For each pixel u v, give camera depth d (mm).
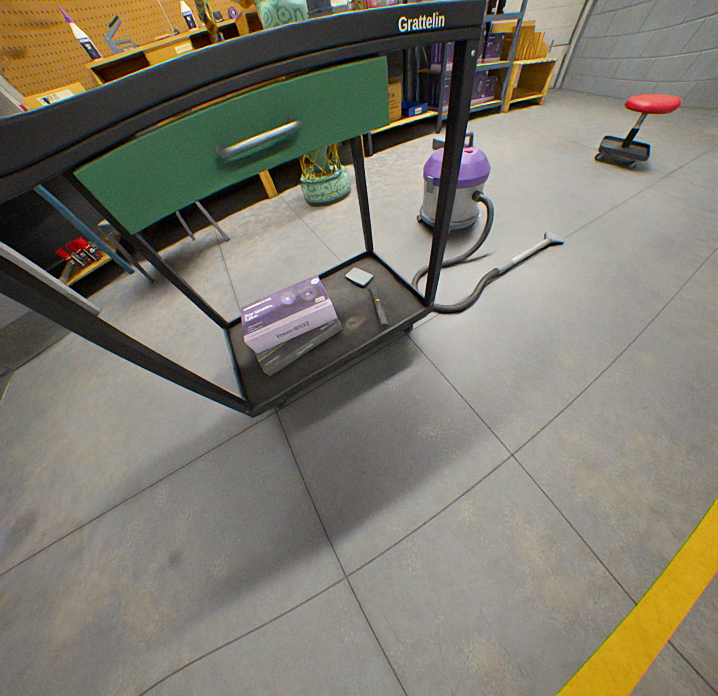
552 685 411
